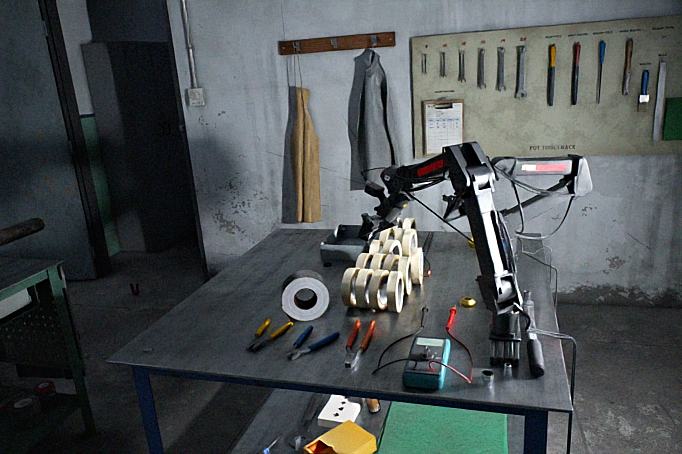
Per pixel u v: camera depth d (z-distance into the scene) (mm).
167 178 4980
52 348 2406
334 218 3619
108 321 3561
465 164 1252
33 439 2115
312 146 3429
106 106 4571
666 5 2748
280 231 2290
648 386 2488
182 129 3702
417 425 1946
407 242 1787
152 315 3603
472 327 1372
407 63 3186
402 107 3272
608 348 2821
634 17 2802
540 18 2923
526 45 2952
